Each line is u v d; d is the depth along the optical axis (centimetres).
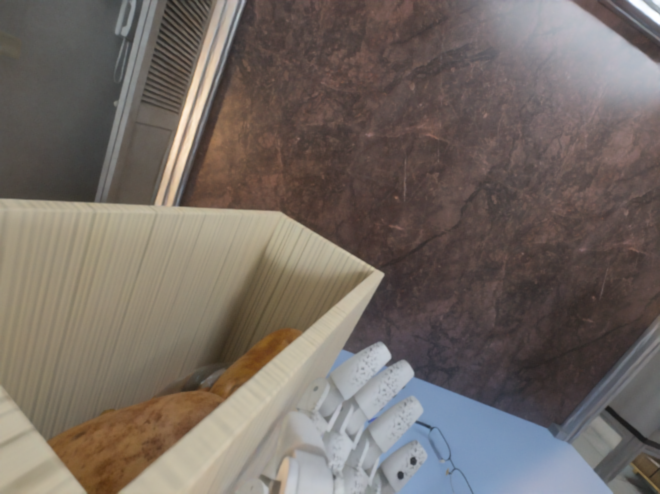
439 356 66.9
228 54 46.7
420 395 62.8
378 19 46.4
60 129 135.6
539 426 74.6
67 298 14.7
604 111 52.2
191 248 20.9
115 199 159.9
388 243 57.9
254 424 8.4
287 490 5.7
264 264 31.6
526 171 54.8
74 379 17.7
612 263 61.6
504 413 72.4
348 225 56.4
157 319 21.6
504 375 69.4
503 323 64.9
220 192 53.4
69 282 14.4
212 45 44.4
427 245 58.5
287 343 22.8
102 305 16.8
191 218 19.4
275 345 22.1
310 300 29.8
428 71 48.9
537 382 70.6
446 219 57.0
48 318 14.4
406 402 14.0
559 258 60.7
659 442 113.7
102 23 132.6
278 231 30.5
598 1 47.0
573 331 66.5
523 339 66.5
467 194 55.7
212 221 21.4
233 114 49.6
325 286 29.1
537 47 48.6
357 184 54.1
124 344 20.0
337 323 14.6
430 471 45.3
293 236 29.9
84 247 14.2
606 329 66.7
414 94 49.9
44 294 13.7
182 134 47.5
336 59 47.8
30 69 112.9
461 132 52.2
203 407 14.1
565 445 71.9
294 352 10.9
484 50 48.4
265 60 47.4
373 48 47.5
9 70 106.5
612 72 50.3
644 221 59.0
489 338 66.0
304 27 46.2
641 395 119.1
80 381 18.2
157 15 130.7
